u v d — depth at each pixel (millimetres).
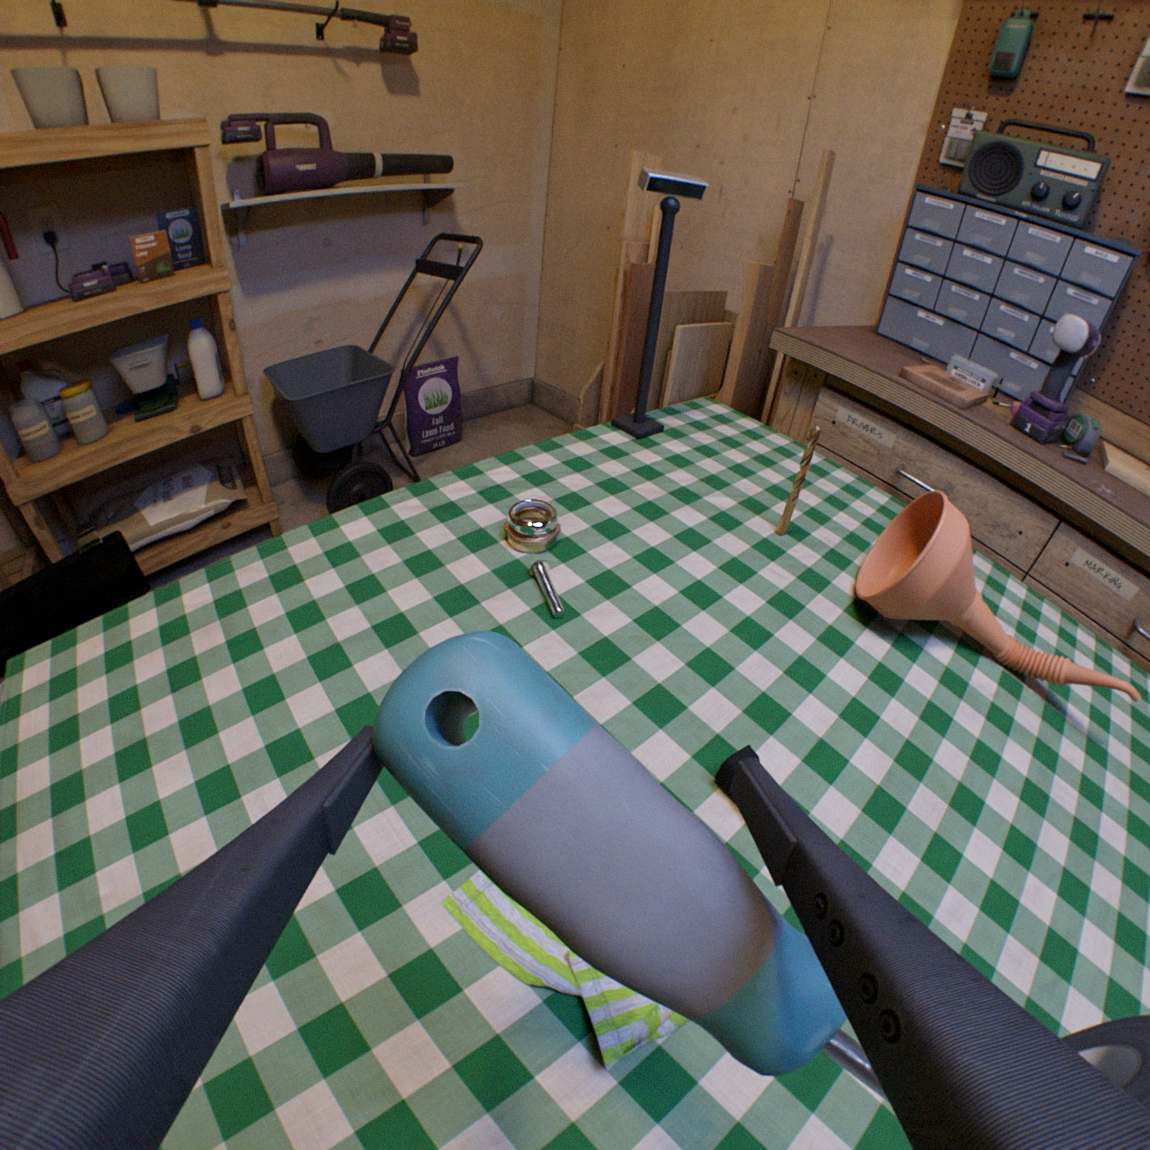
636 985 71
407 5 1130
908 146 950
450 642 88
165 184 1059
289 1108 177
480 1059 216
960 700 441
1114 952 242
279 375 1632
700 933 71
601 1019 229
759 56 1076
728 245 1519
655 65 1313
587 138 1680
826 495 718
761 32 1028
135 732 334
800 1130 187
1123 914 262
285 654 421
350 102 1255
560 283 2190
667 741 397
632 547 577
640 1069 217
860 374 830
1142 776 364
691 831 79
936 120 849
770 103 1142
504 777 78
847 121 1023
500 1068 213
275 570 499
